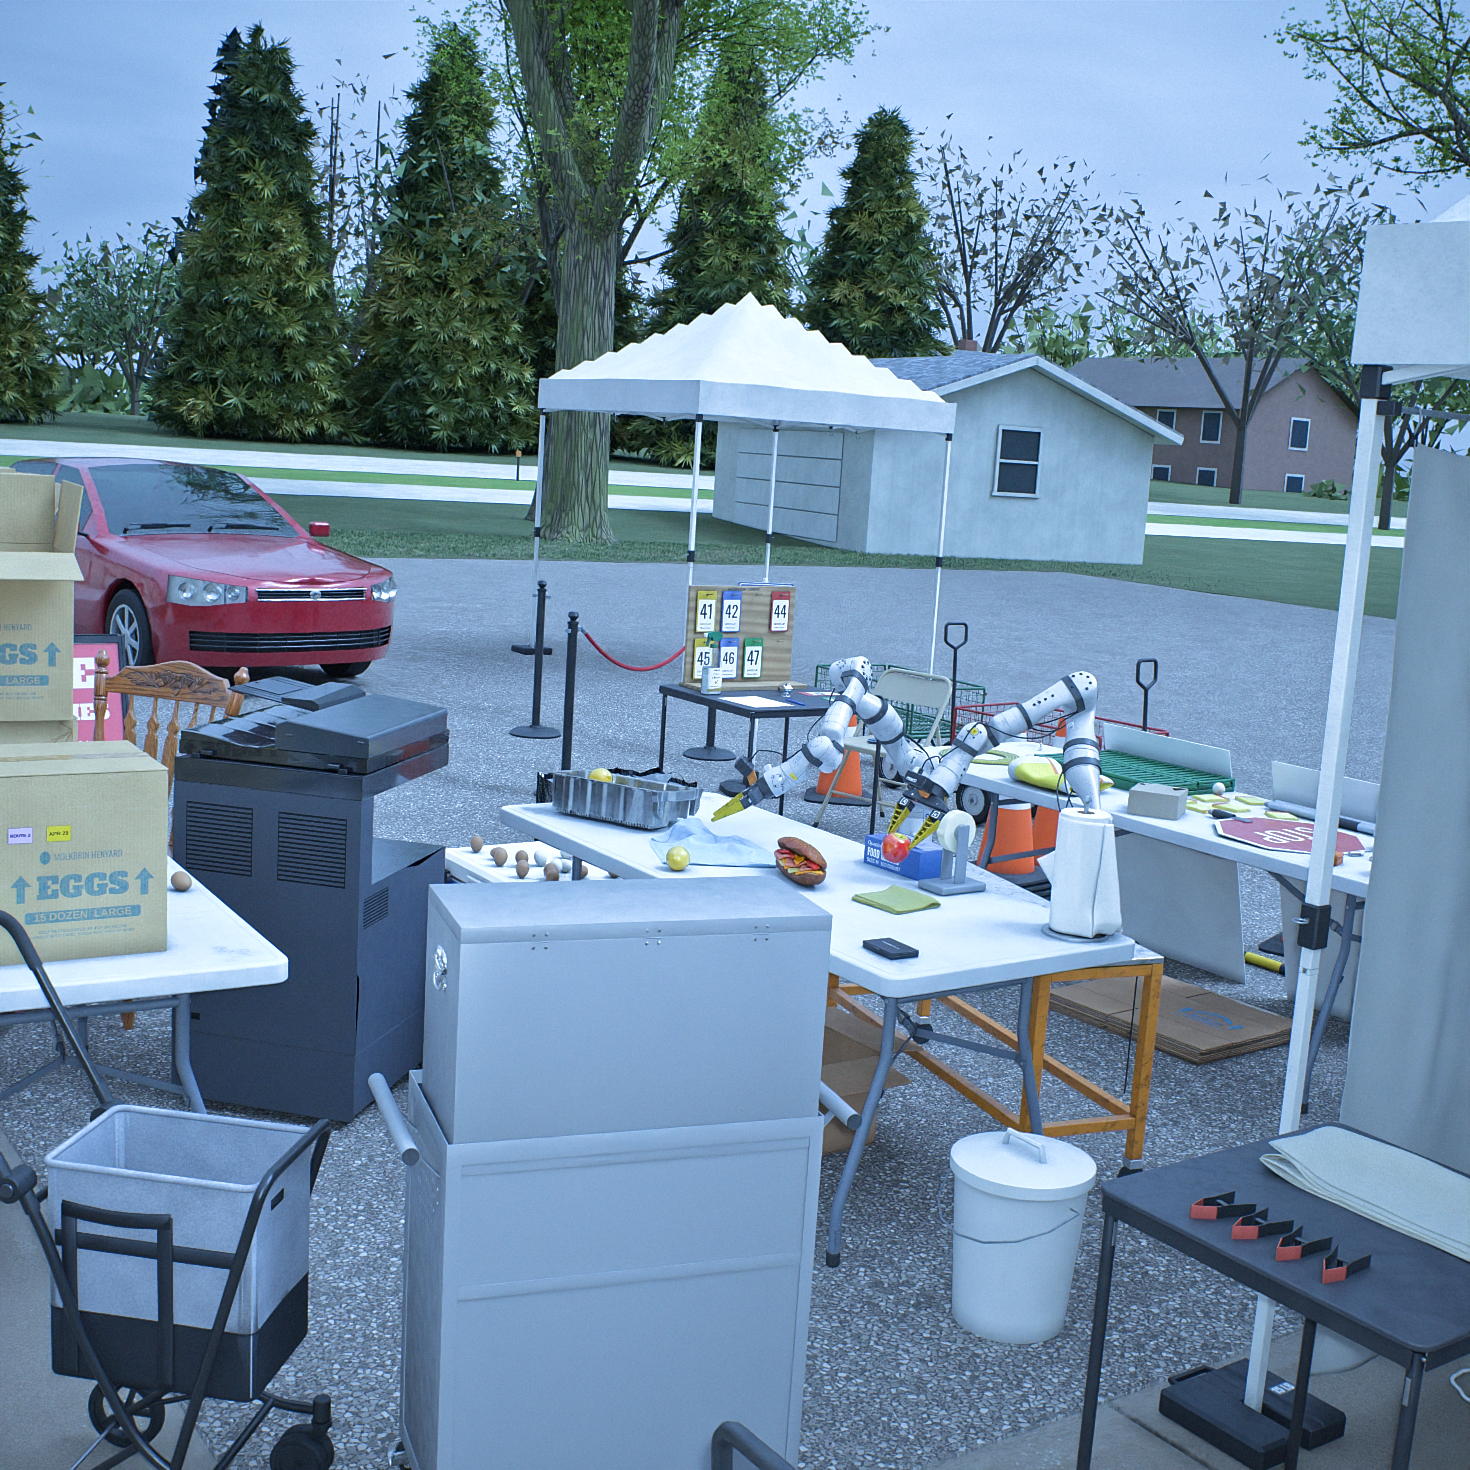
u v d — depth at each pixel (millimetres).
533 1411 2808
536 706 10874
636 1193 2806
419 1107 2892
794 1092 2876
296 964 4563
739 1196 2872
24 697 3938
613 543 30870
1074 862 4101
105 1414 3123
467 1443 2777
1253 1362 3408
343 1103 4590
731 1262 2885
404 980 4846
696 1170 2837
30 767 3447
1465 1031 3573
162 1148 2967
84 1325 2744
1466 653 3323
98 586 11946
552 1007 2704
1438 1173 2808
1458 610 3307
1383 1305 2427
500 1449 2799
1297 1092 3312
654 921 2739
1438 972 3439
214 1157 2956
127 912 3528
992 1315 3713
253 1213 2662
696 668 8231
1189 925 6644
